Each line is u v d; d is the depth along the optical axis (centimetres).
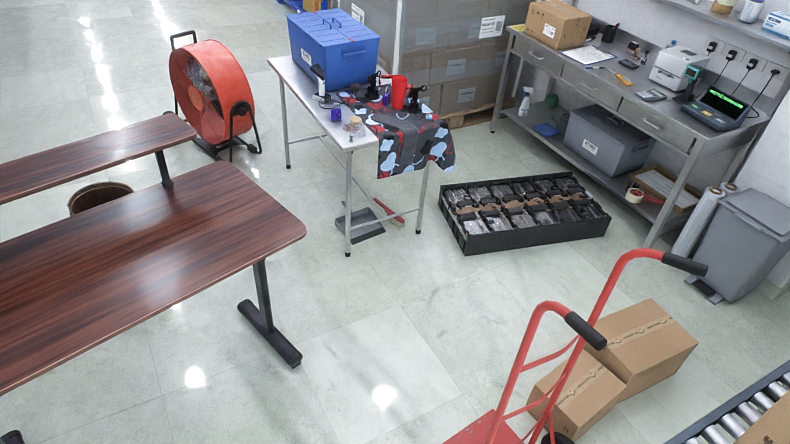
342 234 314.9
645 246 318.5
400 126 262.1
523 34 357.6
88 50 483.0
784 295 302.9
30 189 157.8
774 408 133.6
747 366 261.9
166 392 227.8
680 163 348.9
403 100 274.2
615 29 351.1
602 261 313.7
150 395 226.2
